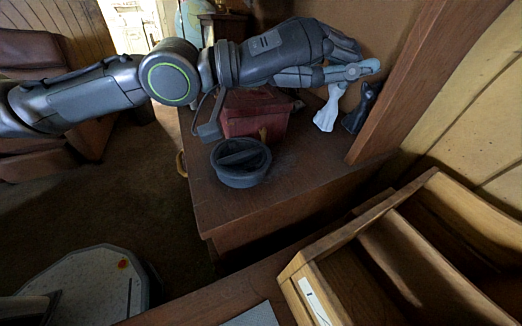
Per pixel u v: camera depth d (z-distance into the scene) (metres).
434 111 0.267
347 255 0.266
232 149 0.250
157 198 1.138
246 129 0.265
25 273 0.710
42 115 0.180
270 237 0.337
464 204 0.213
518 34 0.172
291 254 0.272
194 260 0.866
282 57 0.179
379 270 0.228
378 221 0.216
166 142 1.619
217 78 0.200
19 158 0.945
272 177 0.245
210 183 0.229
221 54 0.181
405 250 0.186
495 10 0.161
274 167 0.261
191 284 0.779
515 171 0.195
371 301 0.216
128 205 1.074
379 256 0.224
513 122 0.188
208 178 0.235
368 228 0.234
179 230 0.983
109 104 0.195
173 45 0.174
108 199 1.091
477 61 0.202
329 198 0.338
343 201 0.417
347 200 0.432
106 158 1.392
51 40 1.097
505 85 0.186
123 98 0.192
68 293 0.509
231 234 0.239
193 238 0.955
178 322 0.194
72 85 0.171
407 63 0.161
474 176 0.234
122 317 0.485
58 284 0.523
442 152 0.270
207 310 0.207
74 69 1.284
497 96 0.194
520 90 0.178
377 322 0.197
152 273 0.689
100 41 1.511
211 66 0.189
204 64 0.180
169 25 2.556
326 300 0.117
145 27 3.781
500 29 0.180
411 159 0.324
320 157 0.287
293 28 0.180
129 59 0.172
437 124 0.268
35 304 0.438
